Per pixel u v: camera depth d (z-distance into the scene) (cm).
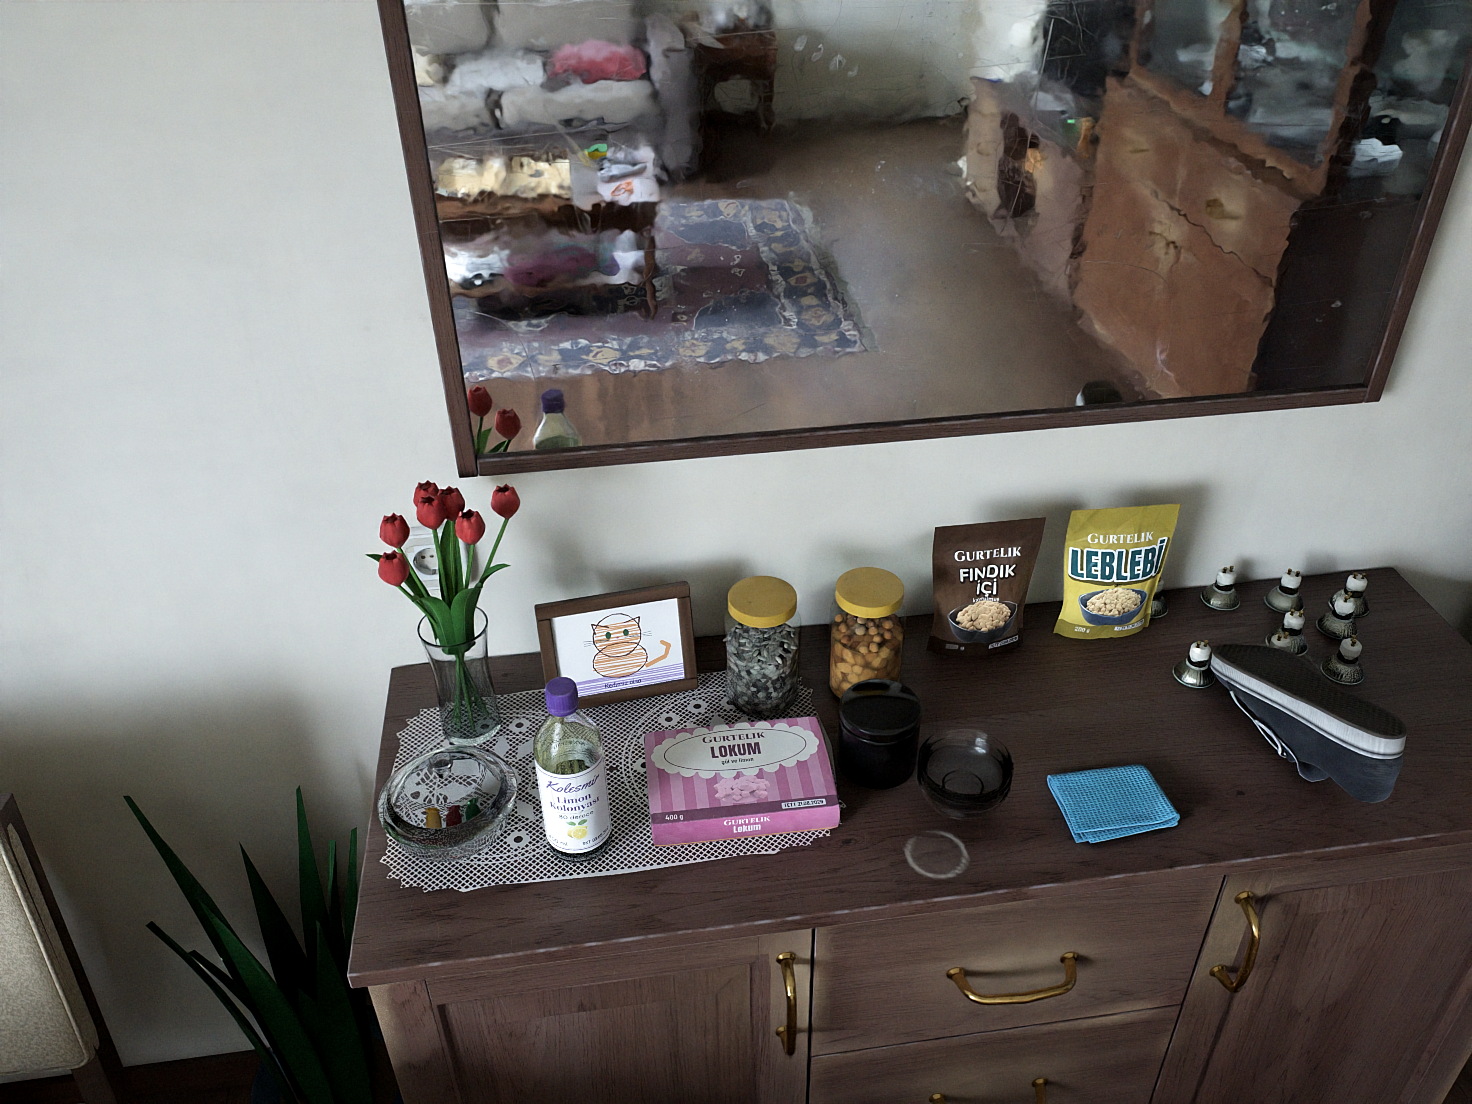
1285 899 132.1
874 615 135.2
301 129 112.8
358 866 169.6
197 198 115.0
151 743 151.6
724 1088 136.3
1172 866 123.2
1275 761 135.3
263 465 132.0
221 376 125.4
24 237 114.6
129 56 107.2
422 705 144.0
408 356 127.2
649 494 141.5
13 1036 128.7
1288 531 159.5
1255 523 157.9
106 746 150.8
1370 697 143.8
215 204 115.5
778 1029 130.4
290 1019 151.5
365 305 123.4
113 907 167.0
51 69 106.9
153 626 141.7
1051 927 127.5
